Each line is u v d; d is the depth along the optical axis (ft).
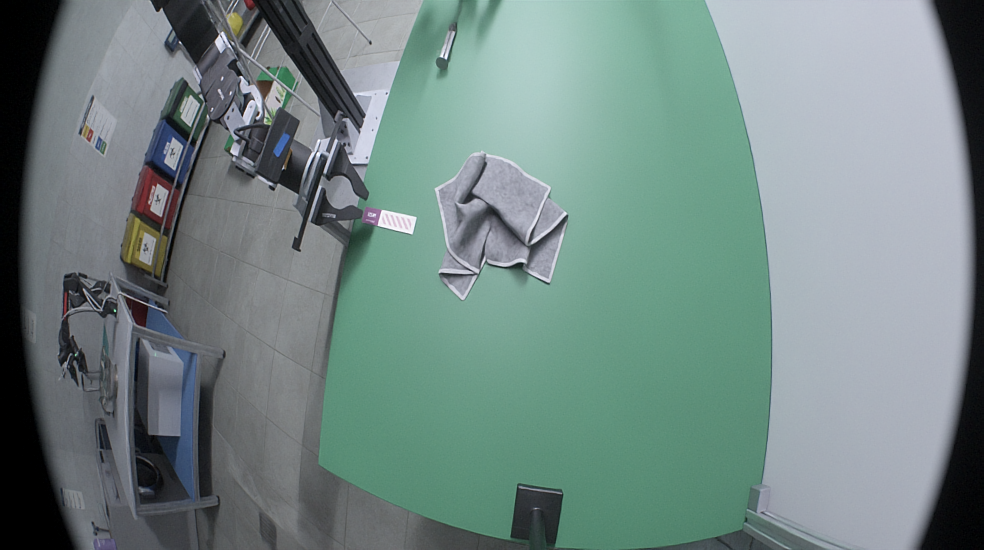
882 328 0.328
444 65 1.608
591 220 1.306
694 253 1.207
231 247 4.558
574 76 1.516
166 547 1.864
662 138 1.366
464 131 1.502
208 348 3.557
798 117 0.836
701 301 1.150
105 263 2.668
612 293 1.218
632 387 1.113
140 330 2.015
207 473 3.413
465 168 1.331
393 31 5.246
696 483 0.957
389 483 1.124
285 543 3.055
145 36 2.818
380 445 1.171
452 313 1.281
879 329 0.344
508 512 1.049
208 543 2.971
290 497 3.263
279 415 3.607
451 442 1.148
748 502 0.860
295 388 3.688
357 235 1.435
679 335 1.132
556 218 1.282
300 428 3.530
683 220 1.251
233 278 4.361
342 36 5.539
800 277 0.861
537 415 1.138
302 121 5.004
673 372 1.099
